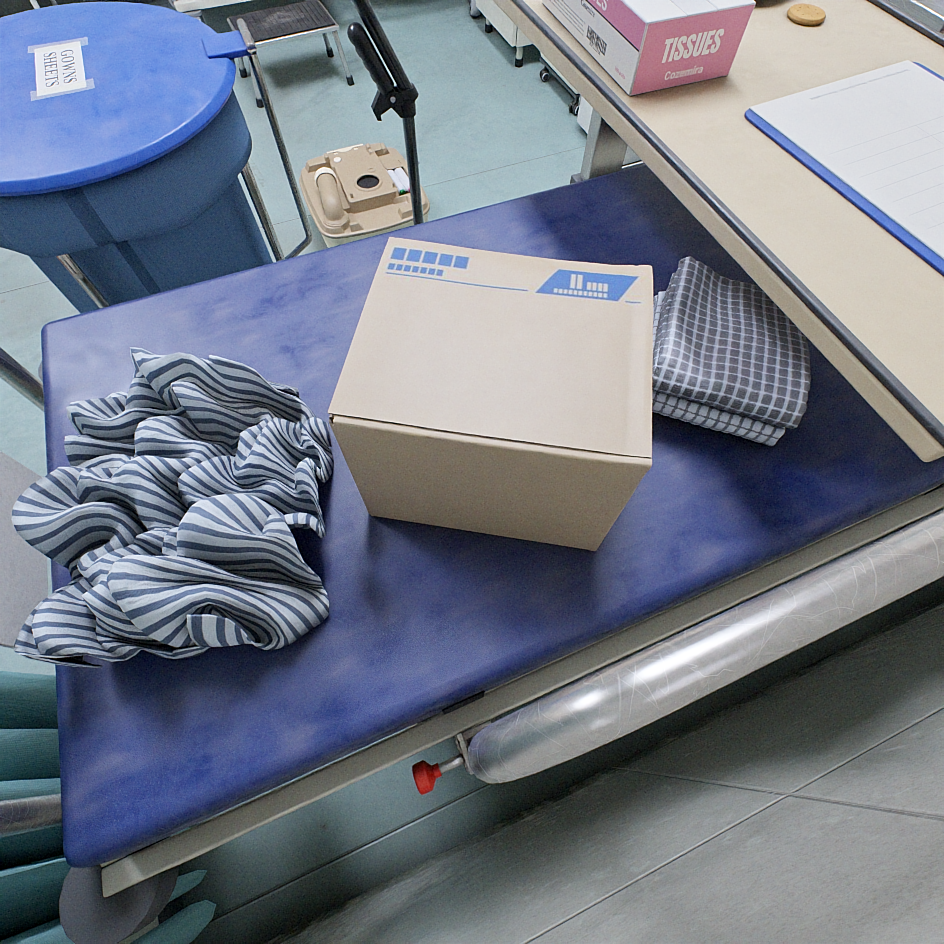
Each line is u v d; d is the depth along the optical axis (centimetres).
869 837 34.0
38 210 65.3
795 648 19.0
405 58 244.2
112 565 34.8
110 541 41.5
